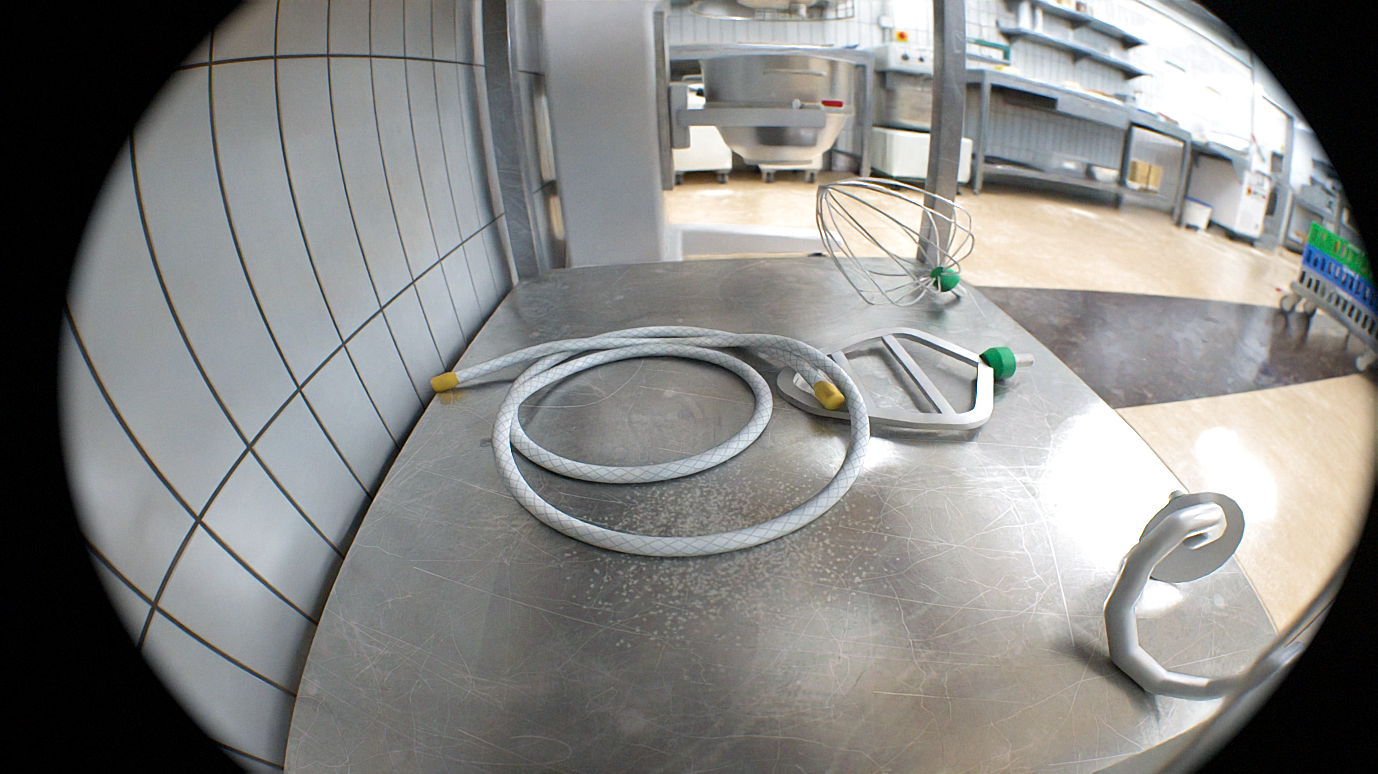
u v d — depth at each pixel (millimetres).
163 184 142
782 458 402
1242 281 1625
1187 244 2148
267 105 214
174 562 152
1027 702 202
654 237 1044
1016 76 2071
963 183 2462
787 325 605
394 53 360
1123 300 1242
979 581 286
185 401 188
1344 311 1005
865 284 722
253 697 165
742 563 313
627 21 729
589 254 1057
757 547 325
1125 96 2309
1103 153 2959
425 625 258
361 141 356
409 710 201
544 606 281
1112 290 1310
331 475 339
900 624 265
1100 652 219
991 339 573
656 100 863
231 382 233
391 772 158
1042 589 272
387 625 253
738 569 309
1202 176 2787
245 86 181
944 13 520
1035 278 1357
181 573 155
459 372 495
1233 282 1581
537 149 938
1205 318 1165
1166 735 145
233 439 231
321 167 307
